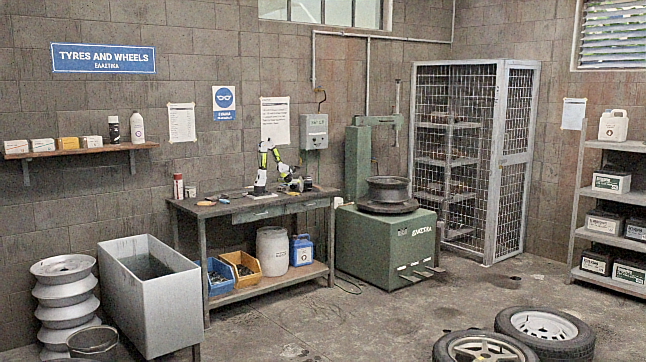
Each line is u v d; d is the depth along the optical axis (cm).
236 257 424.9
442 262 510.1
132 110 366.9
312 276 428.3
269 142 395.0
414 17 535.7
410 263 441.5
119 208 372.3
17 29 314.7
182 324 311.0
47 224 343.4
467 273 481.1
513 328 333.7
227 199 389.2
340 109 491.5
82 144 334.0
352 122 478.0
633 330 371.7
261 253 418.0
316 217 494.3
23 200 332.0
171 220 394.6
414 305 412.1
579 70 473.6
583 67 481.5
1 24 309.1
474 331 327.7
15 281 336.7
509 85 531.1
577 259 497.6
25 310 343.4
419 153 576.5
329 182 497.7
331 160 495.0
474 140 573.3
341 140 498.8
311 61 460.4
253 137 434.7
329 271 439.9
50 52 327.7
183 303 309.1
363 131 473.0
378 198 445.0
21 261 337.1
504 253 537.4
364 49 498.5
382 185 441.1
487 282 459.7
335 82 482.1
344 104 493.7
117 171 367.1
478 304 414.3
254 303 414.6
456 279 466.1
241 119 424.6
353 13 499.0
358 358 333.0
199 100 398.2
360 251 454.5
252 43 419.6
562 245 507.8
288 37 440.8
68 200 349.4
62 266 338.0
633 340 357.3
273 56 434.4
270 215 390.2
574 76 477.9
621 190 420.5
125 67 358.6
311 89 465.4
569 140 489.1
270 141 395.2
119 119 362.2
